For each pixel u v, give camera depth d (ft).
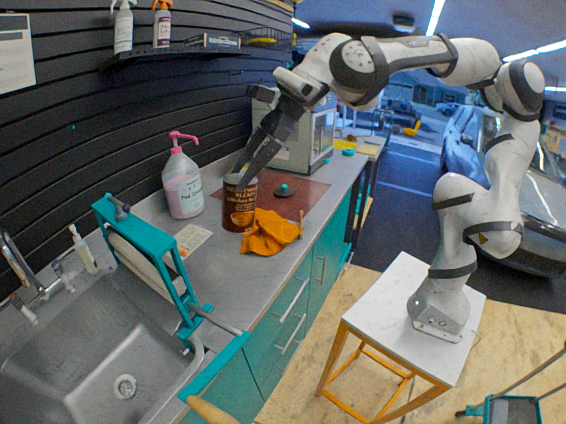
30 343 0.932
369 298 2.102
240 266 2.253
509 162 1.106
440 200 1.544
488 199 1.185
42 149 1.237
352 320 1.895
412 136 21.735
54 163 1.413
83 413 1.120
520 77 0.840
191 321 1.555
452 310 1.569
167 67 2.378
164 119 2.666
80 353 1.500
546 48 3.462
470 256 1.446
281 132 1.392
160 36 1.751
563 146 8.915
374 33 11.537
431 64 1.007
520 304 4.413
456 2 3.985
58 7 0.776
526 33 3.517
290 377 3.712
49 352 1.115
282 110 1.436
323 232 3.172
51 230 1.490
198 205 2.950
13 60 0.654
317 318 4.953
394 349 1.608
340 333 2.035
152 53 1.591
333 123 4.626
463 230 1.384
